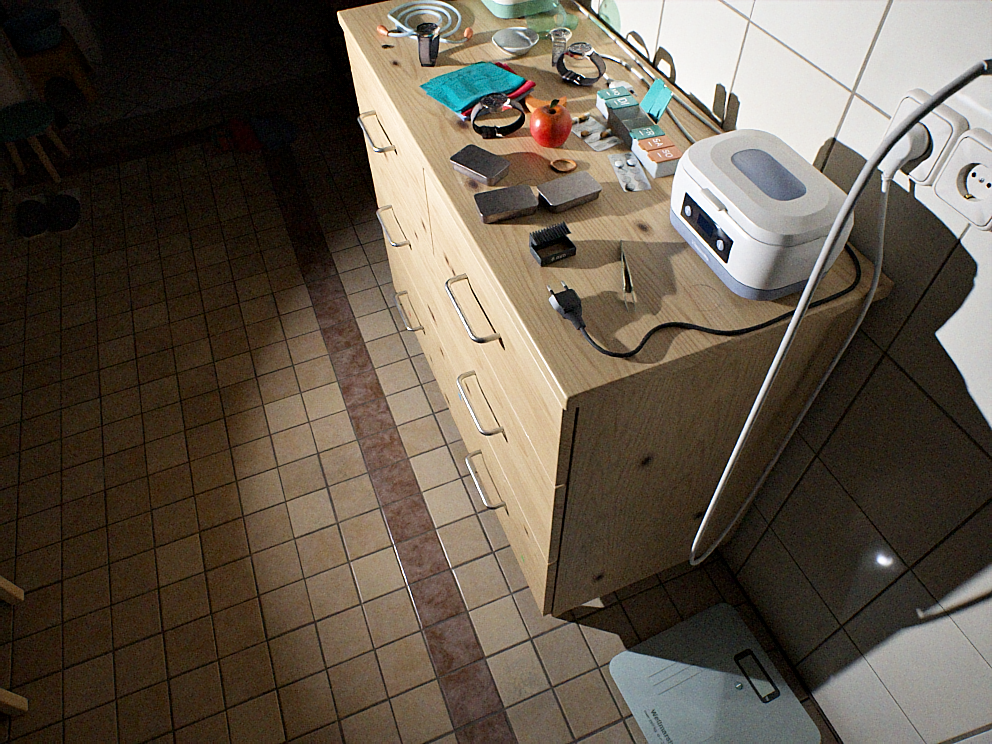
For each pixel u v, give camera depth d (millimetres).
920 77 702
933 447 841
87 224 2313
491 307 920
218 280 2114
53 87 2909
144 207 2359
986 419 757
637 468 955
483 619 1434
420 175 1085
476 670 1372
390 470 1668
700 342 764
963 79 384
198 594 1492
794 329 537
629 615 1427
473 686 1353
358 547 1546
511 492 1211
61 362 1931
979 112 656
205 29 3187
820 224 720
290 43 3064
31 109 2396
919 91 703
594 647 1390
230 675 1384
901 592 980
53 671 1402
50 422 1799
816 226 718
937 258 751
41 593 1507
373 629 1430
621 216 905
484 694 1343
